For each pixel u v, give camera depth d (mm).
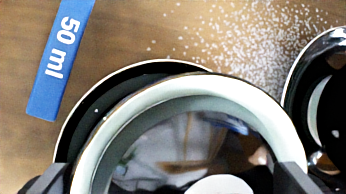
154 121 119
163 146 113
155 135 115
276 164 121
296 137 138
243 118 127
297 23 219
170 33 193
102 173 117
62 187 110
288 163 118
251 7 208
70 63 145
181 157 112
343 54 218
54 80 144
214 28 201
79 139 165
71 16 144
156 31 190
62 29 143
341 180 219
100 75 182
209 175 112
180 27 194
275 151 131
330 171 220
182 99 126
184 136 115
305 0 220
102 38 181
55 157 153
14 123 169
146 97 120
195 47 198
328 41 205
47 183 103
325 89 189
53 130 176
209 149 114
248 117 130
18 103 169
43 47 172
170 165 111
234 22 204
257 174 120
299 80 208
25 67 170
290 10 217
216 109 124
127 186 111
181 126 117
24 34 168
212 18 200
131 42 186
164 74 173
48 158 176
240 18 206
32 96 141
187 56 196
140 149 114
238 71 207
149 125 118
